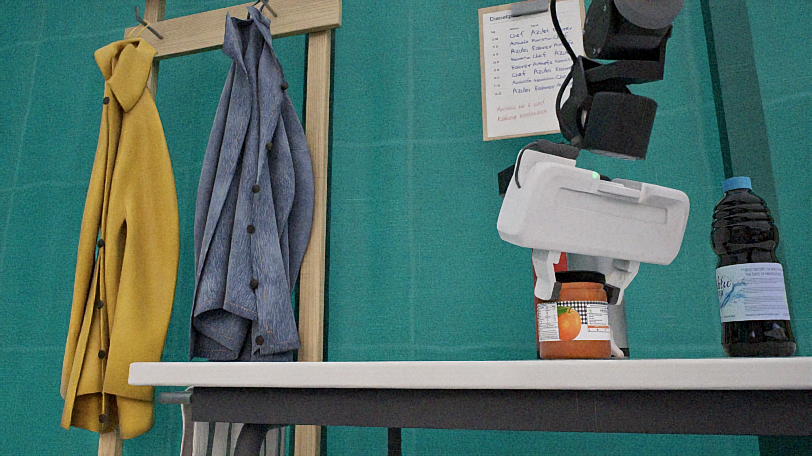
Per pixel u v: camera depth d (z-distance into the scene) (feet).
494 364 1.534
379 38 4.821
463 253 4.304
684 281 3.762
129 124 4.192
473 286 4.240
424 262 4.320
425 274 4.300
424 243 4.350
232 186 3.824
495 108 4.127
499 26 4.253
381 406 1.721
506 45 4.205
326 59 4.332
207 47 4.596
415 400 1.696
